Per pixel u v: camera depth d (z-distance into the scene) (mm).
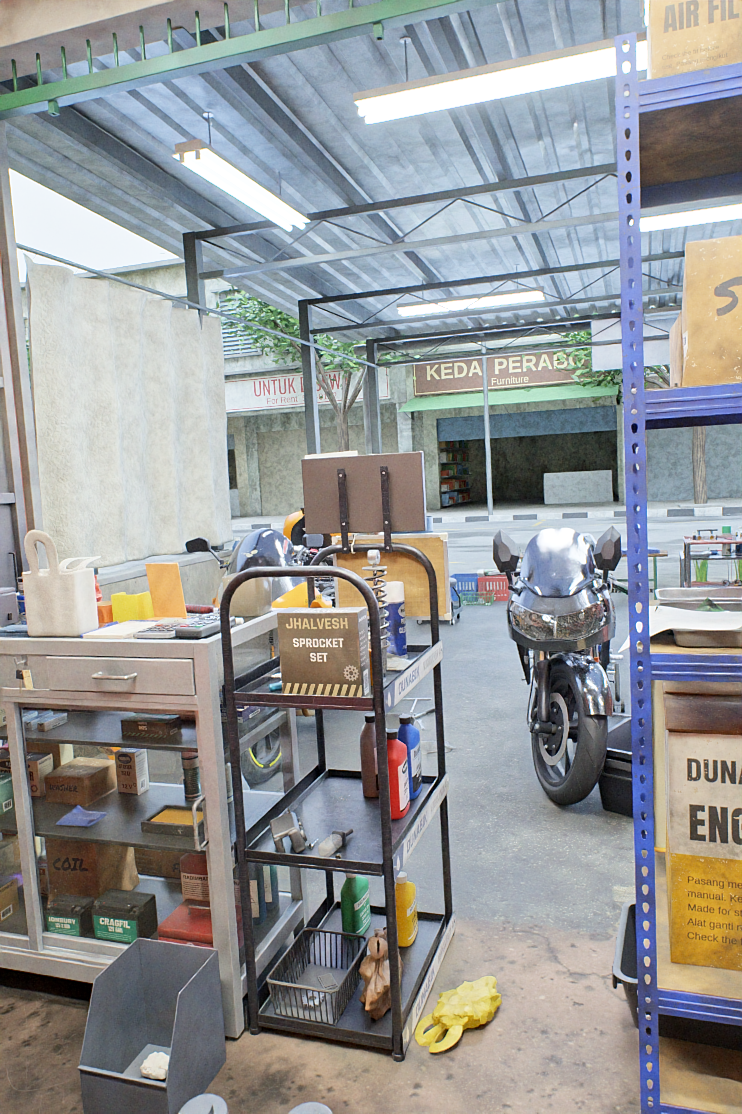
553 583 3287
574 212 5493
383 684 1822
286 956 2136
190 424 5138
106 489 4343
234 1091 1839
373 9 2768
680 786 1676
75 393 4140
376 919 2450
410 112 3458
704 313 1523
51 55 3252
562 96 3926
